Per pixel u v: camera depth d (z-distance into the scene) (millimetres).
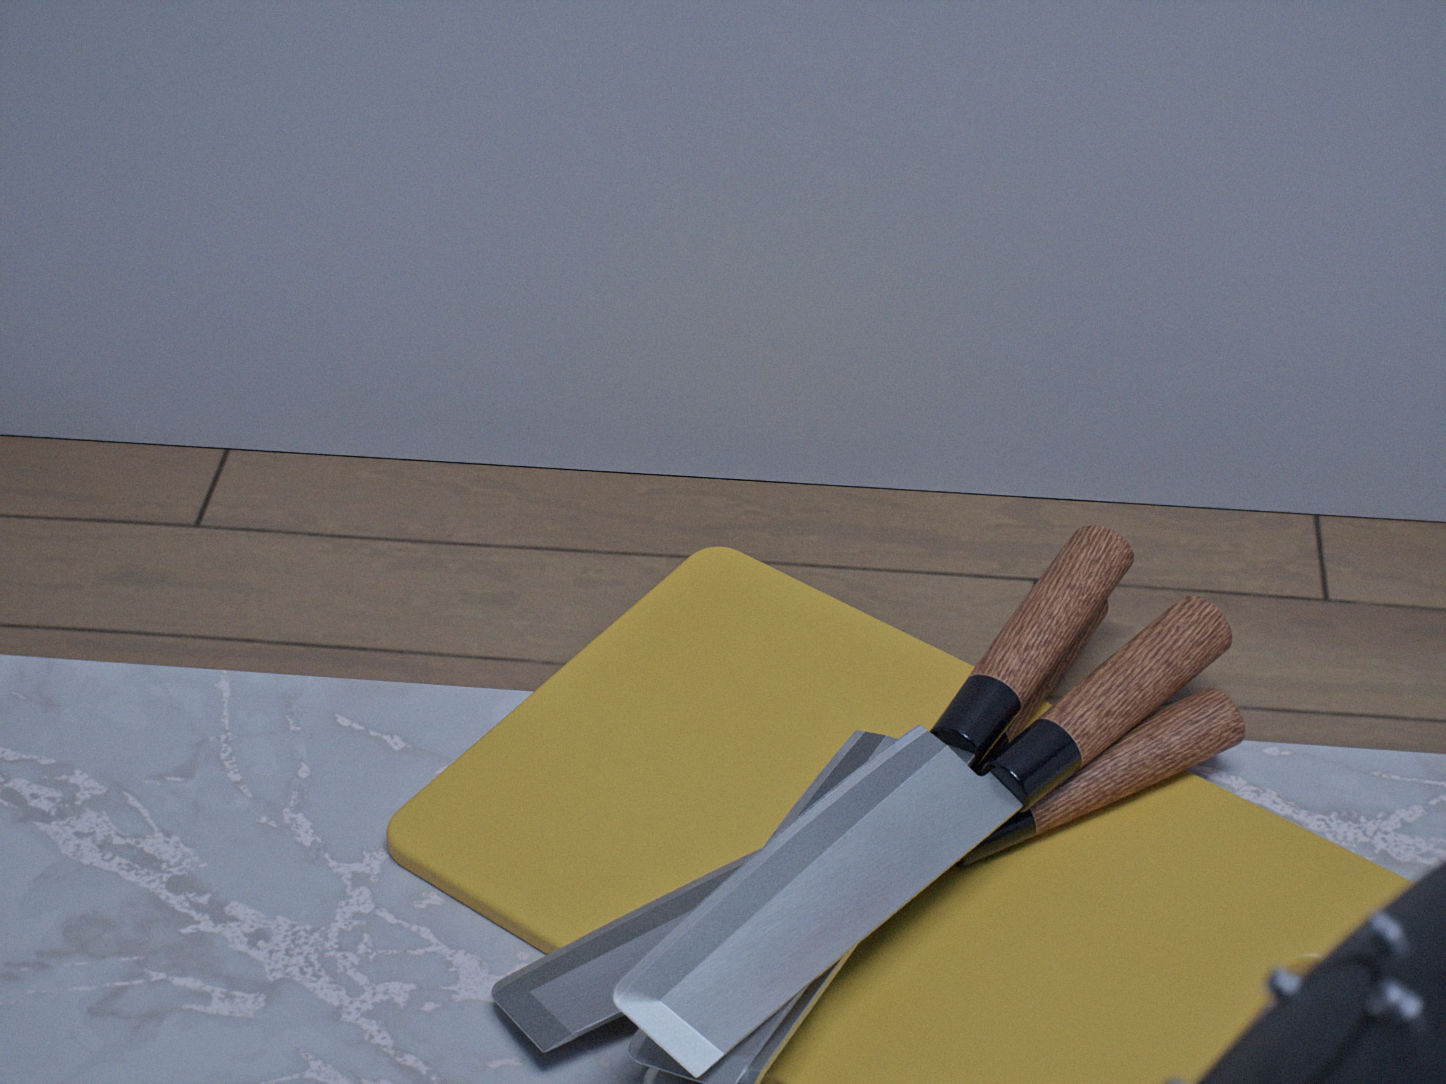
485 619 1057
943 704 999
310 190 1046
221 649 1045
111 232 1071
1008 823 929
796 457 1110
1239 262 1018
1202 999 888
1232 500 1098
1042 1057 870
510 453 1127
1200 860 936
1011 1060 869
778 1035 844
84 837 967
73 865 956
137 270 1083
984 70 974
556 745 986
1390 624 1046
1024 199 1010
